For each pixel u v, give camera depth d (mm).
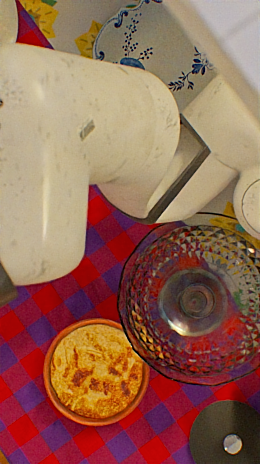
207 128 667
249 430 965
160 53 1026
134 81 528
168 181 692
